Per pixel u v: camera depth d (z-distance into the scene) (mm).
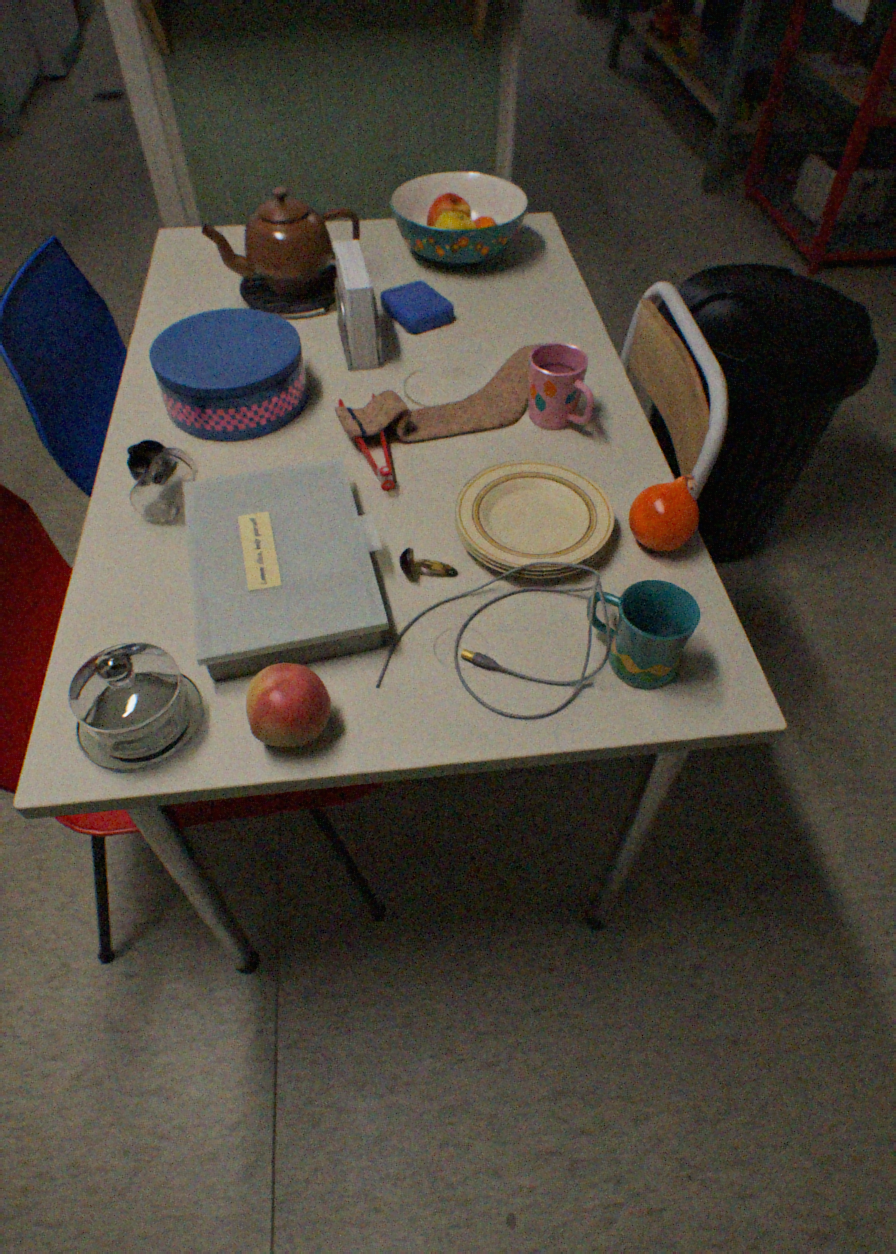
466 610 884
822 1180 1162
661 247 3047
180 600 889
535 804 1542
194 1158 1170
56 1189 1144
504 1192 1148
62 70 4155
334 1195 1144
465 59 2126
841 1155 1181
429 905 1413
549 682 819
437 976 1337
